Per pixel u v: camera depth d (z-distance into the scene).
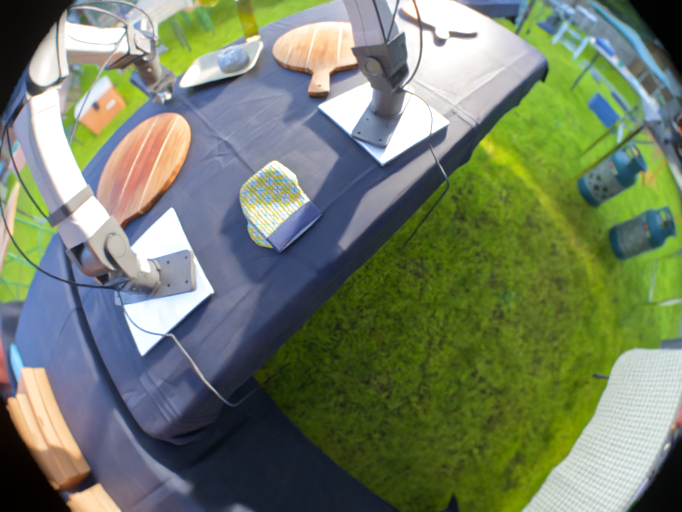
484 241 1.136
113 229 0.221
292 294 0.335
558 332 1.017
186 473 0.291
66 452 0.165
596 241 1.169
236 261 0.345
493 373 0.975
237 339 0.316
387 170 0.388
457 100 0.446
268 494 0.403
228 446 0.448
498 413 0.923
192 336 0.313
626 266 1.114
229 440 0.468
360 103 0.419
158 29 2.014
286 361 0.990
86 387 0.267
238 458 0.439
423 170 0.391
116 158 0.386
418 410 0.927
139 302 0.313
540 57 0.575
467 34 0.548
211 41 1.695
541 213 1.207
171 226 0.348
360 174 0.385
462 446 0.874
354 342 1.019
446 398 0.953
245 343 0.315
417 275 1.099
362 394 0.960
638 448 0.296
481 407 0.918
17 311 0.395
